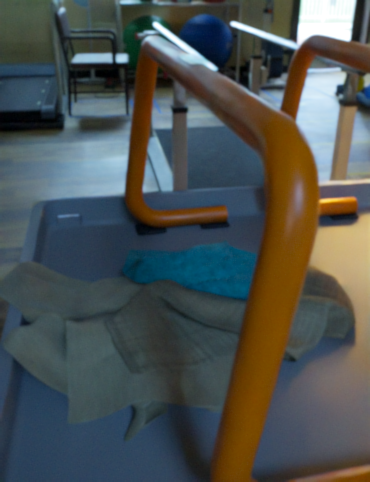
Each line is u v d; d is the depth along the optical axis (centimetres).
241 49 652.8
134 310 44.9
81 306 47.4
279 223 20.9
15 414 37.3
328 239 63.2
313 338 44.8
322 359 43.5
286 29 651.0
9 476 33.1
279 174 21.0
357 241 62.8
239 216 69.1
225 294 49.8
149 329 43.2
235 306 47.3
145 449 35.2
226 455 26.2
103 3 603.3
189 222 64.8
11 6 589.0
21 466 34.0
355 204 67.8
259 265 22.2
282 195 20.8
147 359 40.0
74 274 55.6
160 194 66.6
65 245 61.6
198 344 43.7
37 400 39.2
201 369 41.4
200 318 45.9
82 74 634.1
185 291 47.7
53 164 350.2
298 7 656.2
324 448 35.4
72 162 354.0
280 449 35.3
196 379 40.0
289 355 42.6
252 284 22.8
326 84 607.9
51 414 38.0
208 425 37.1
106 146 387.0
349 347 44.9
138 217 63.1
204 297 47.9
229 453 26.0
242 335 23.8
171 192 67.3
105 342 41.5
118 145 389.4
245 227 66.1
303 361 43.3
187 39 584.3
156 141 383.4
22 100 452.1
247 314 23.3
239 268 53.4
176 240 62.8
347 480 30.3
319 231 65.2
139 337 42.1
